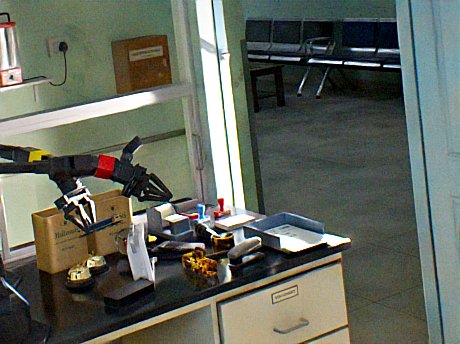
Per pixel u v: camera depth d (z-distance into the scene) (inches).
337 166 287.32
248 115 199.93
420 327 170.93
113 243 113.29
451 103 141.93
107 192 116.33
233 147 128.93
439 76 142.44
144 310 94.64
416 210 152.45
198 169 128.01
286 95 417.92
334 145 314.60
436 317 152.51
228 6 196.74
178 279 102.06
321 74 433.11
